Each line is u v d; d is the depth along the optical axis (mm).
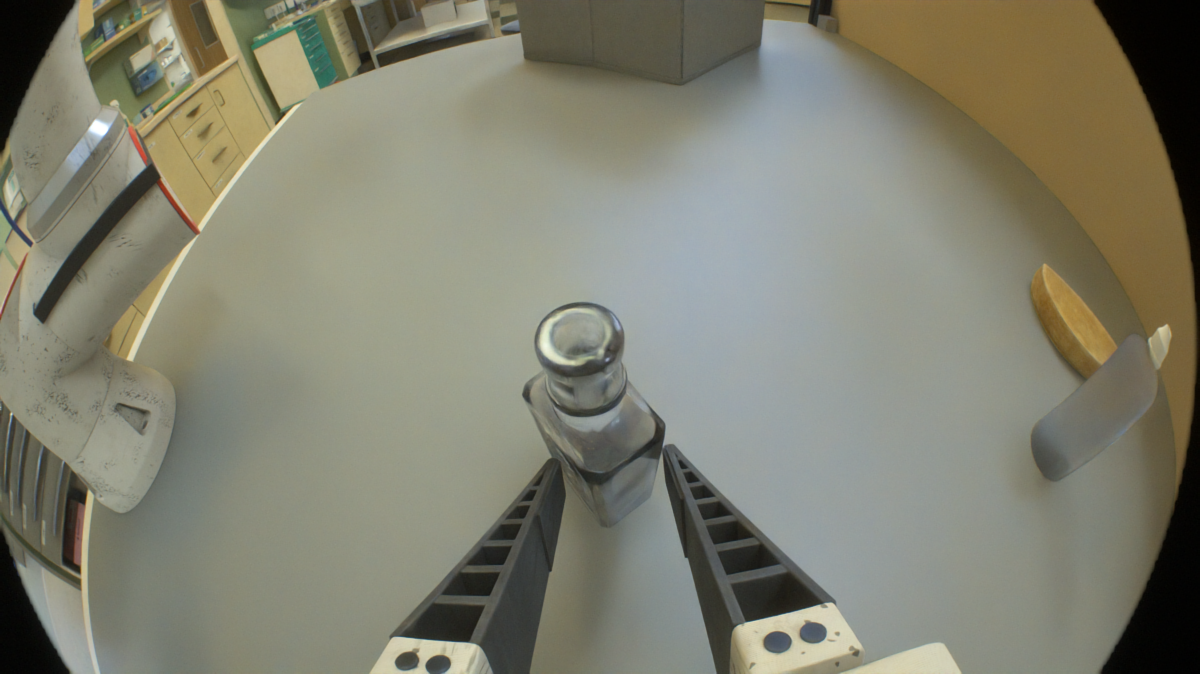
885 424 211
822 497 193
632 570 185
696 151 394
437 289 308
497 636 67
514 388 251
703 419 228
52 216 99
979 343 233
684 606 172
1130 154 148
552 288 296
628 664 158
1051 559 132
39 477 419
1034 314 240
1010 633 117
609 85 519
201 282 367
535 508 116
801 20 1108
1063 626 97
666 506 202
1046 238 295
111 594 153
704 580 83
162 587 170
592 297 288
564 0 502
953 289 264
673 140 410
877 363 235
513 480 217
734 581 68
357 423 245
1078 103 228
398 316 295
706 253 304
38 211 85
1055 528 142
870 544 174
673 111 454
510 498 211
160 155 1107
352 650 163
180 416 258
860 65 588
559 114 471
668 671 154
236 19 1981
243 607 172
